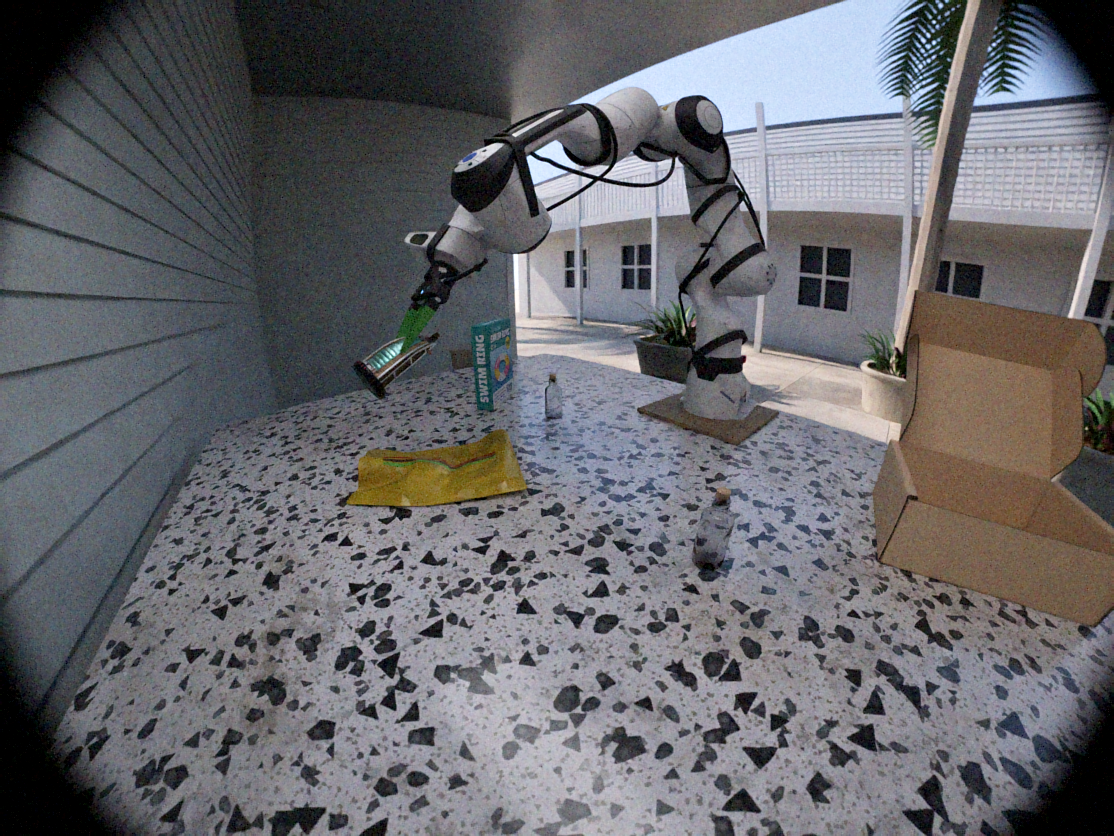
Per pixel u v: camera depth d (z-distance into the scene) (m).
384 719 0.205
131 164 0.427
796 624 0.282
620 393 1.009
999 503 0.318
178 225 0.736
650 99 0.477
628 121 0.471
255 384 2.009
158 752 0.122
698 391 0.805
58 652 0.164
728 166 0.585
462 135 3.374
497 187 0.413
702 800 0.150
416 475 0.546
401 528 0.452
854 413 3.236
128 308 0.467
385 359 0.488
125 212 0.437
